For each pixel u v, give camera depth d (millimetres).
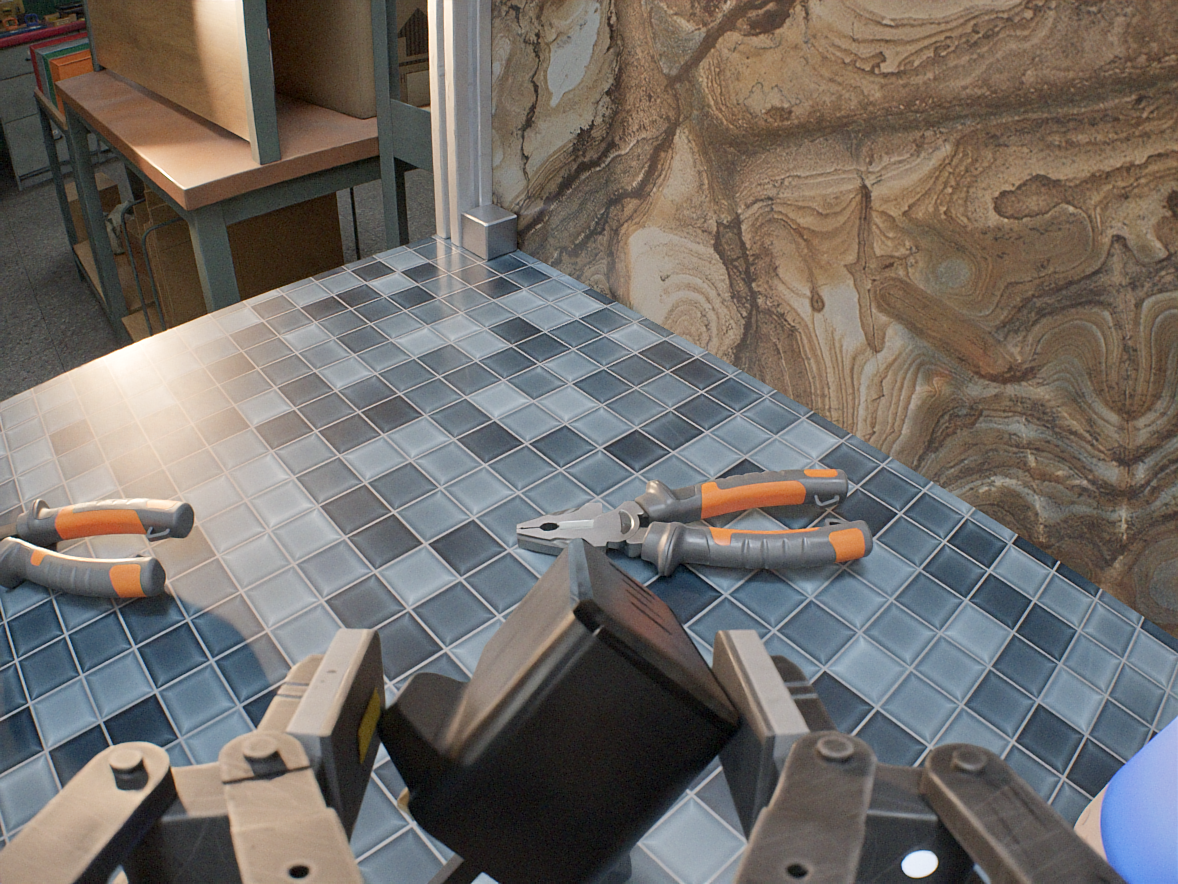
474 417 516
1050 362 388
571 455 490
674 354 587
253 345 578
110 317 2010
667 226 569
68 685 332
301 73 1123
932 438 470
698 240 552
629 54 523
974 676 363
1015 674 363
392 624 381
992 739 333
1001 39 332
